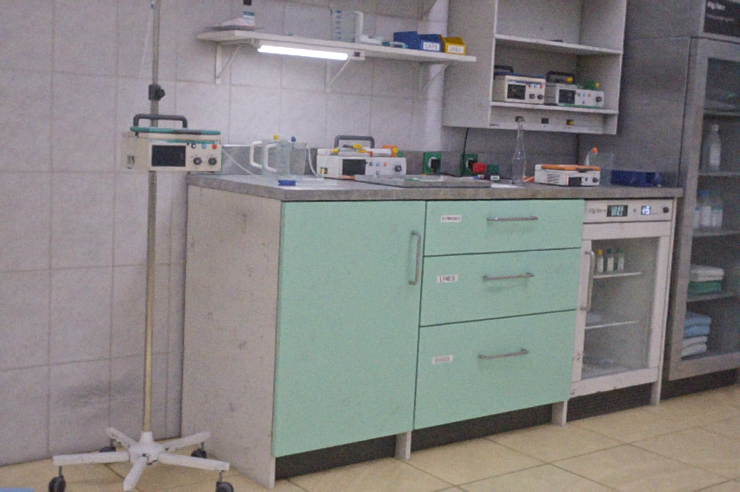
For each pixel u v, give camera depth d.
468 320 3.383
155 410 3.371
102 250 3.185
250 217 3.022
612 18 4.235
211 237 3.215
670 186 4.000
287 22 3.497
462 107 3.894
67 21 3.025
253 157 3.442
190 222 3.323
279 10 3.472
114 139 3.164
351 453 3.240
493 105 3.800
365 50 3.433
